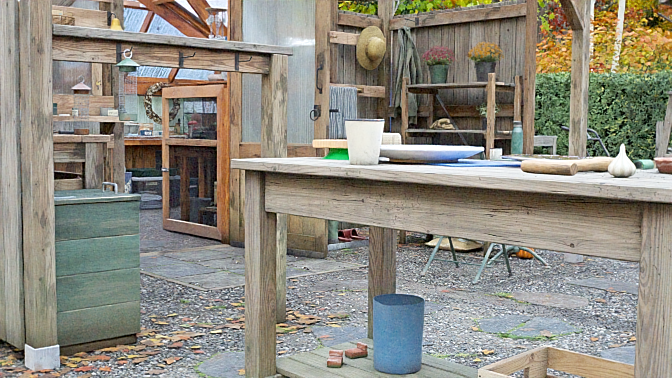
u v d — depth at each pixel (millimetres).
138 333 3425
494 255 5730
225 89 5996
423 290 4454
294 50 5500
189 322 3665
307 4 5407
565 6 5231
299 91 5495
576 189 1347
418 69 6378
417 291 4437
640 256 1301
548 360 1891
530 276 4911
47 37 2821
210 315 3807
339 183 1853
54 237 2894
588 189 1330
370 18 6562
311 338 3414
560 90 9547
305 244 5521
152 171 8534
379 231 2396
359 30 6540
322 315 3840
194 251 5717
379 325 2084
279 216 3613
